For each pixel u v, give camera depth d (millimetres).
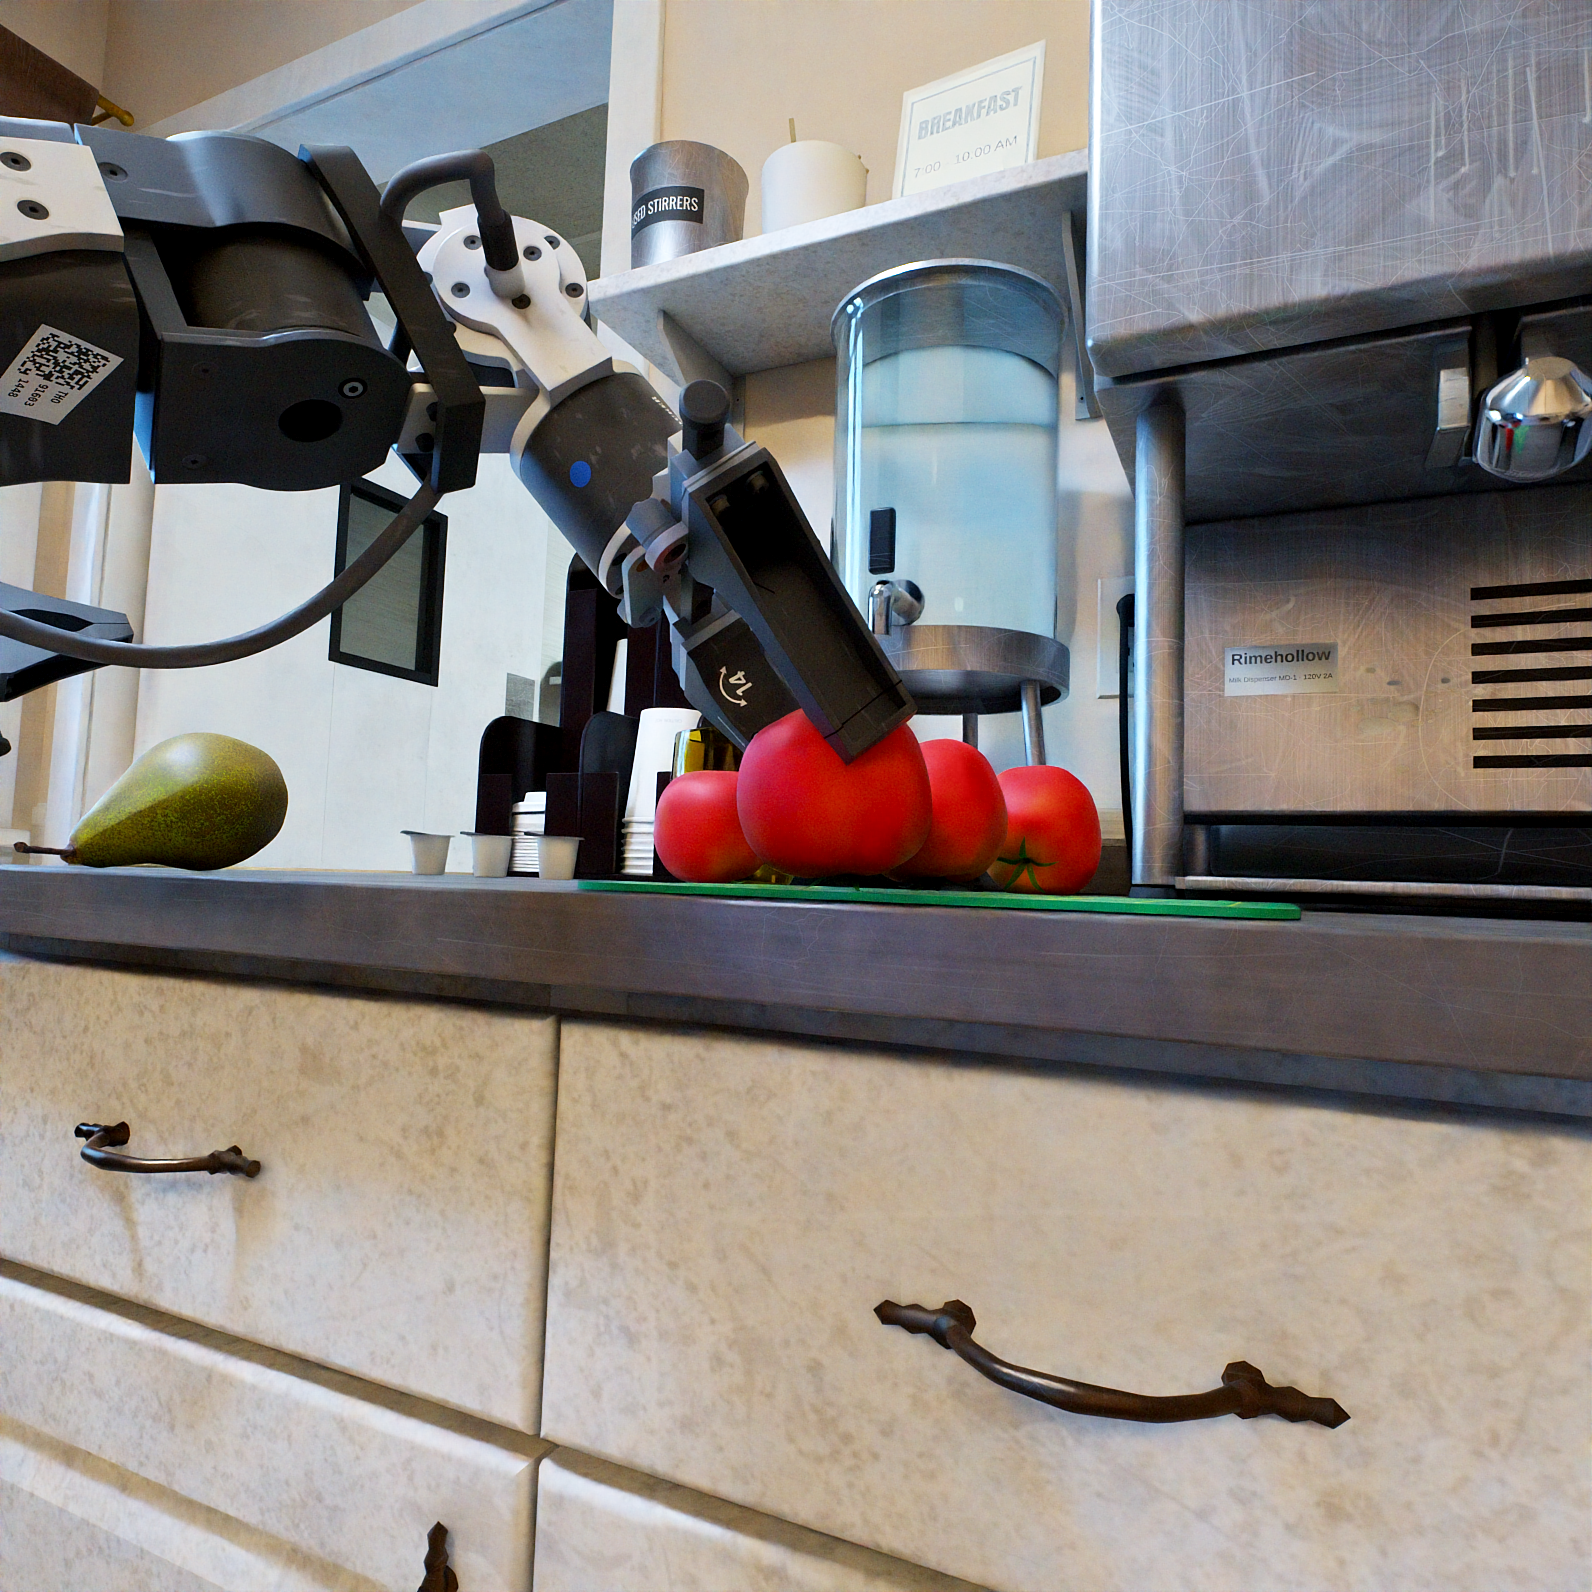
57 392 259
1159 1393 269
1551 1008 216
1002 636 713
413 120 1521
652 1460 332
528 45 1375
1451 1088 265
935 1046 324
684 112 1210
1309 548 691
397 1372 380
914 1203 301
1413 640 660
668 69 1226
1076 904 287
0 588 631
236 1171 413
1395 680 663
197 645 312
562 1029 362
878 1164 307
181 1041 447
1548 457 383
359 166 312
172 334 256
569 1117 356
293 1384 405
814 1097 318
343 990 416
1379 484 648
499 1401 359
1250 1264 262
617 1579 333
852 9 1122
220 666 1756
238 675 1786
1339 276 457
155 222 267
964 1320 288
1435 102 446
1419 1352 245
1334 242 459
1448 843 430
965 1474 289
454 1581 360
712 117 1192
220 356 265
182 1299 434
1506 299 447
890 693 299
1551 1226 237
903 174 959
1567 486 631
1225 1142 267
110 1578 439
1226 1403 248
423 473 339
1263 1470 257
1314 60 469
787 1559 312
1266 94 477
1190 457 617
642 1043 346
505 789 841
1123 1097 279
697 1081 336
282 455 307
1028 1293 285
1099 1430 275
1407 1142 250
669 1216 336
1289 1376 257
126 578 1661
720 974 301
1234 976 242
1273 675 693
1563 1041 214
